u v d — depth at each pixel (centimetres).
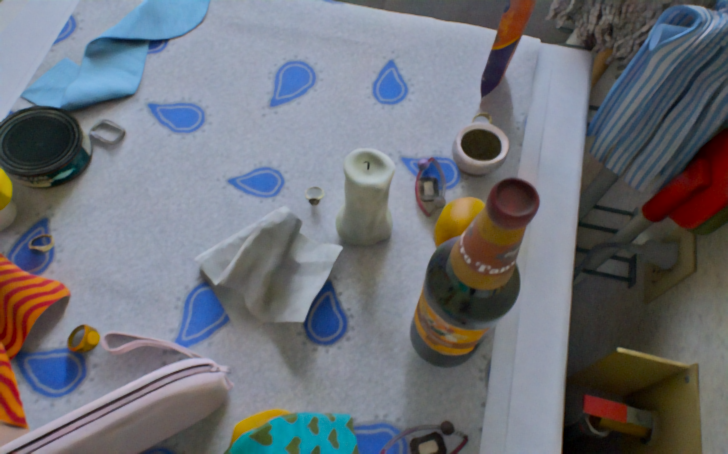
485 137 63.6
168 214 61.8
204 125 67.0
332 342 55.8
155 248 60.0
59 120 63.1
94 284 58.1
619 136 64.8
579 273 77.9
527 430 53.3
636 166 64.9
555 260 60.8
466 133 62.6
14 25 73.4
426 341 49.8
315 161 65.1
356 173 51.5
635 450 68.7
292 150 65.8
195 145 65.6
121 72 69.5
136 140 65.8
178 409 45.8
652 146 62.6
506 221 31.6
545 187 64.8
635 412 63.4
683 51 53.6
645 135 63.6
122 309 57.0
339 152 65.8
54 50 71.3
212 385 46.0
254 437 45.1
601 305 90.3
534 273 60.1
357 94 69.6
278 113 67.9
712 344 58.4
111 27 71.0
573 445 89.7
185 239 60.5
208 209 62.2
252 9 74.8
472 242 35.6
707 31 53.1
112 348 55.3
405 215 62.4
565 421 95.4
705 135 58.2
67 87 66.8
